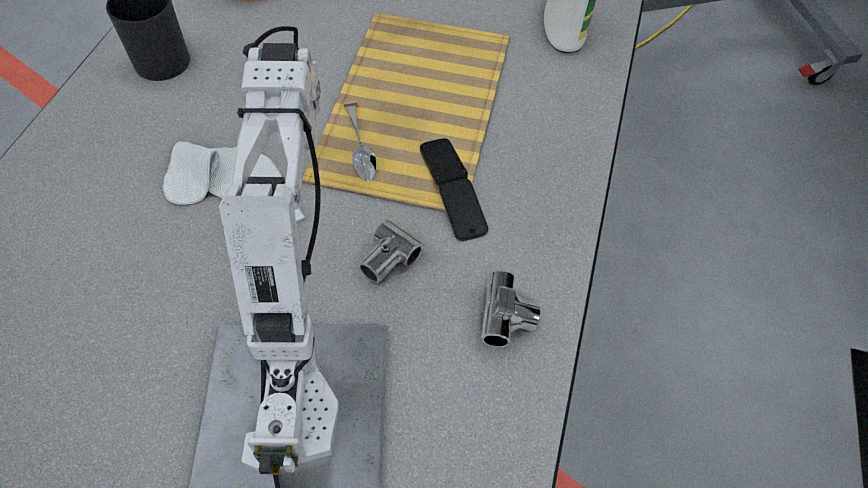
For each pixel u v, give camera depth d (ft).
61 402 2.221
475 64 3.132
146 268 2.509
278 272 1.743
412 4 3.388
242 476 2.061
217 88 3.036
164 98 2.996
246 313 1.827
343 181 2.736
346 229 2.622
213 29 3.257
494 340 2.323
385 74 3.085
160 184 2.729
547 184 2.762
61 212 2.644
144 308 2.417
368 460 2.094
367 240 2.595
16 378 2.265
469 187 2.670
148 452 2.136
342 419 2.164
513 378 2.293
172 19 2.896
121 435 2.164
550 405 2.242
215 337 2.359
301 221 2.639
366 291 2.470
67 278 2.480
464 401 2.245
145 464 2.115
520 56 3.188
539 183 2.765
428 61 3.138
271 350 1.927
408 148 2.840
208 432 2.134
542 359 2.333
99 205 2.666
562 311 2.438
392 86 3.043
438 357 2.331
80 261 2.522
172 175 2.741
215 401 2.191
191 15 3.311
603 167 2.818
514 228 2.638
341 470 2.076
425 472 2.115
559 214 2.679
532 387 2.276
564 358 2.337
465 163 2.799
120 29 2.827
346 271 2.516
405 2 3.396
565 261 2.557
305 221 2.640
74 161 2.787
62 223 2.615
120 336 2.355
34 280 2.473
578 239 2.614
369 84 3.048
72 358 2.307
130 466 2.111
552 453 2.154
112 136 2.867
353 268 2.524
